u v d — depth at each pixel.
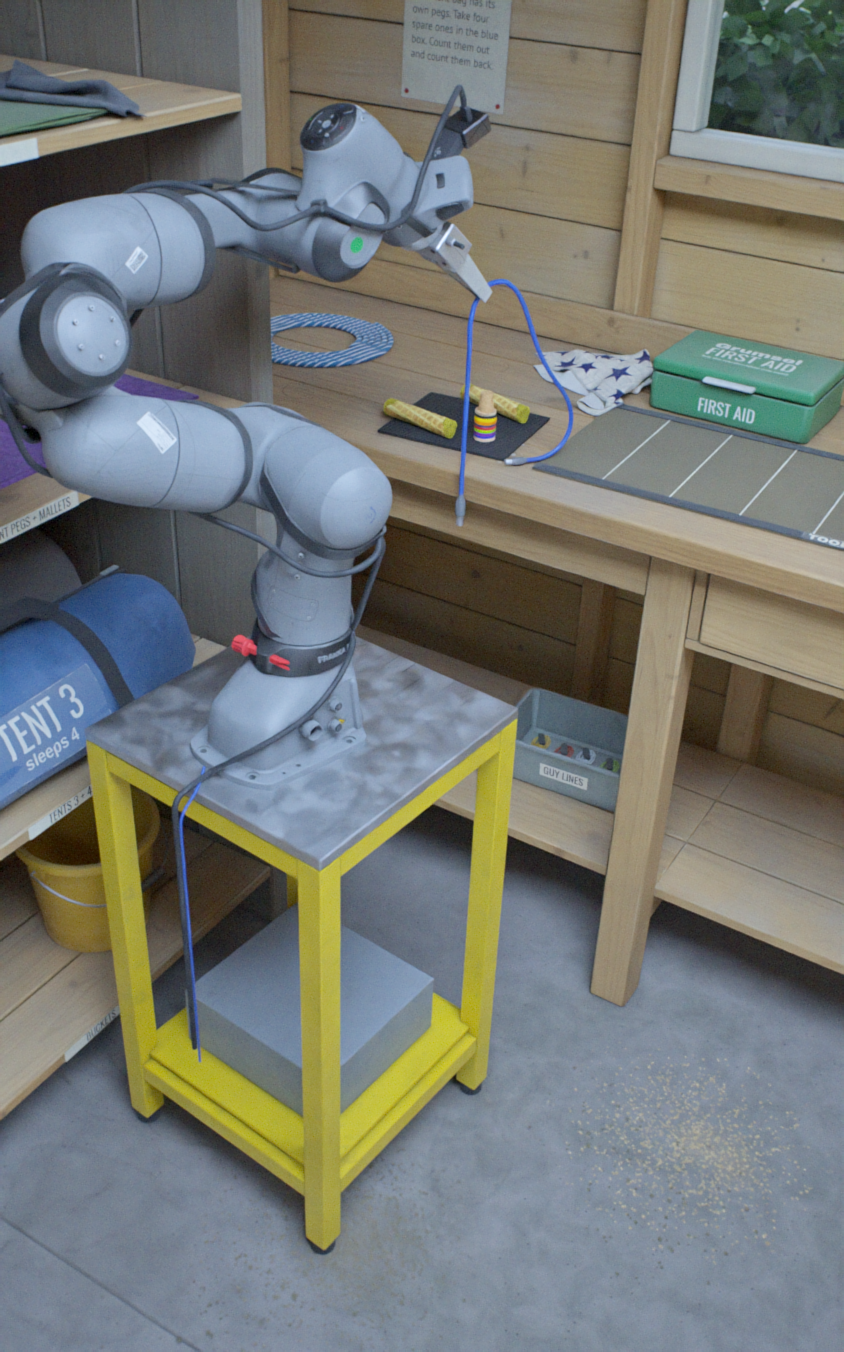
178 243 1.323
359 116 1.445
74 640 1.810
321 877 1.470
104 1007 2.031
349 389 2.135
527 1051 2.166
